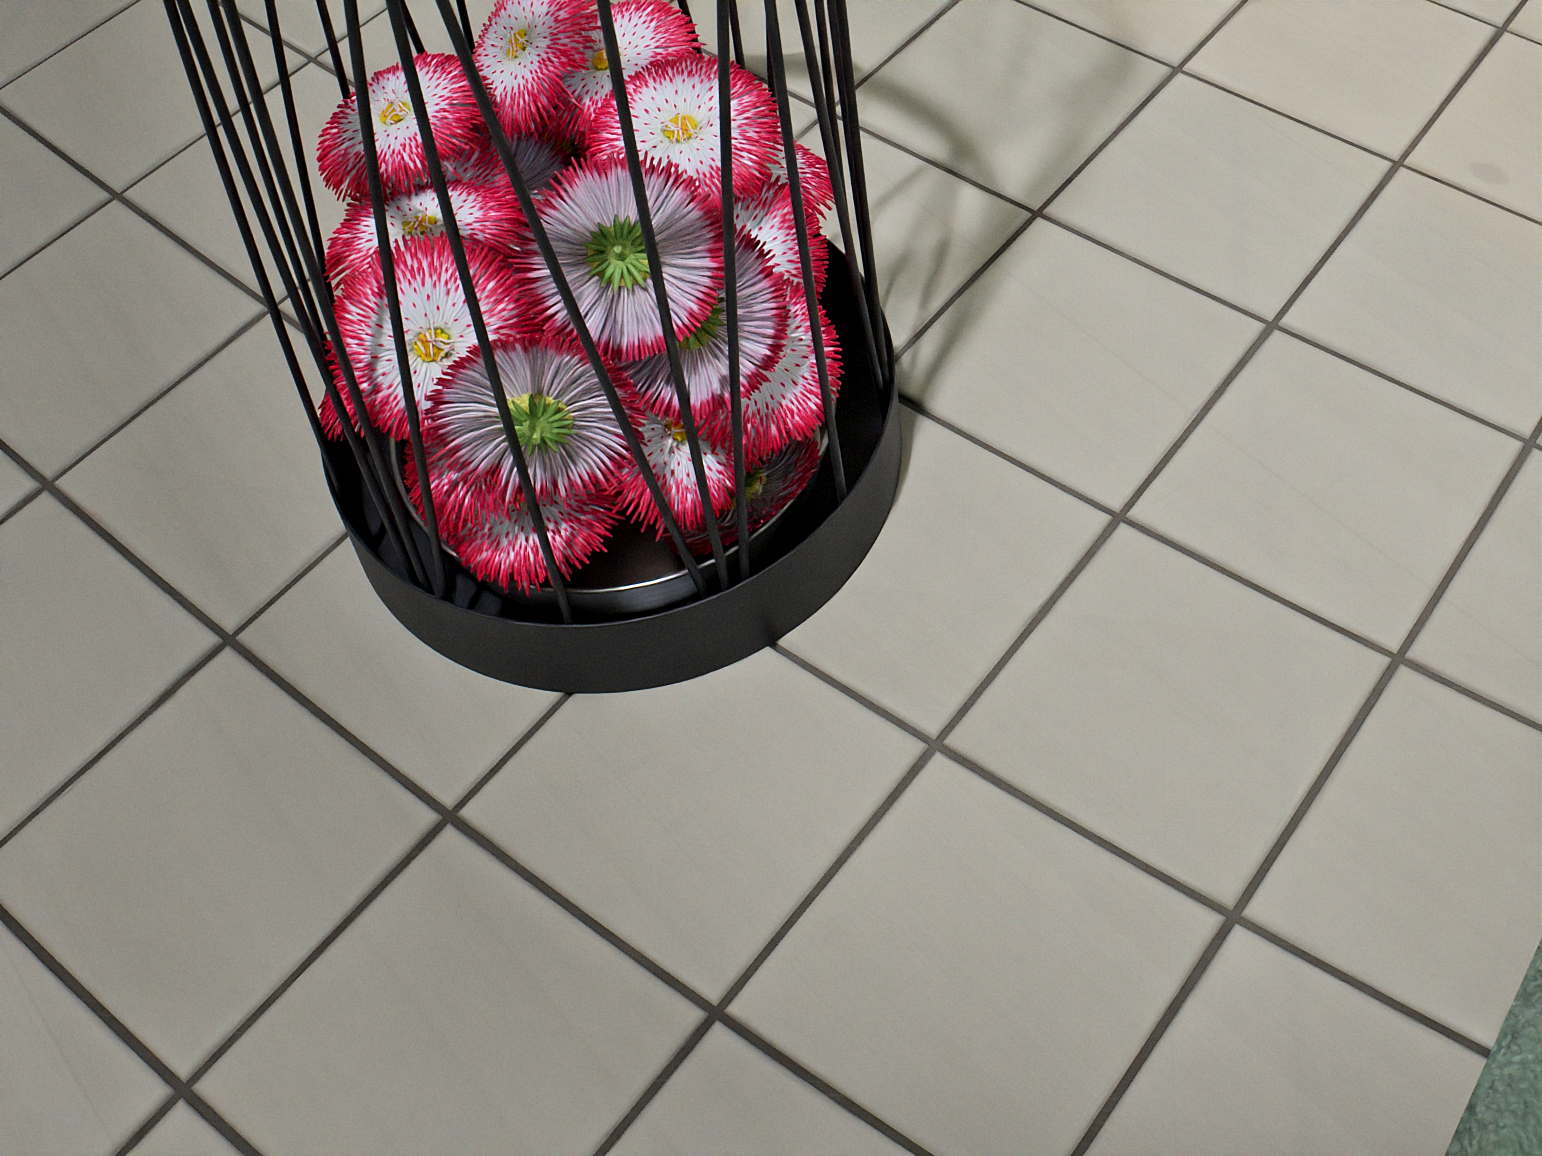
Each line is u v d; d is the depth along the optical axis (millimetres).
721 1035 467
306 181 550
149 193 693
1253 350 680
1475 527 623
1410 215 736
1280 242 721
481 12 794
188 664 537
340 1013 459
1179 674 570
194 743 516
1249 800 537
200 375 626
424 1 797
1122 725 554
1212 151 758
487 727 533
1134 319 685
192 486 589
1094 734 551
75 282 653
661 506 508
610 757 530
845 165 737
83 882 478
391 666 545
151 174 701
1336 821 533
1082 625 581
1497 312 699
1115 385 660
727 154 462
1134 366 668
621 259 505
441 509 512
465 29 597
